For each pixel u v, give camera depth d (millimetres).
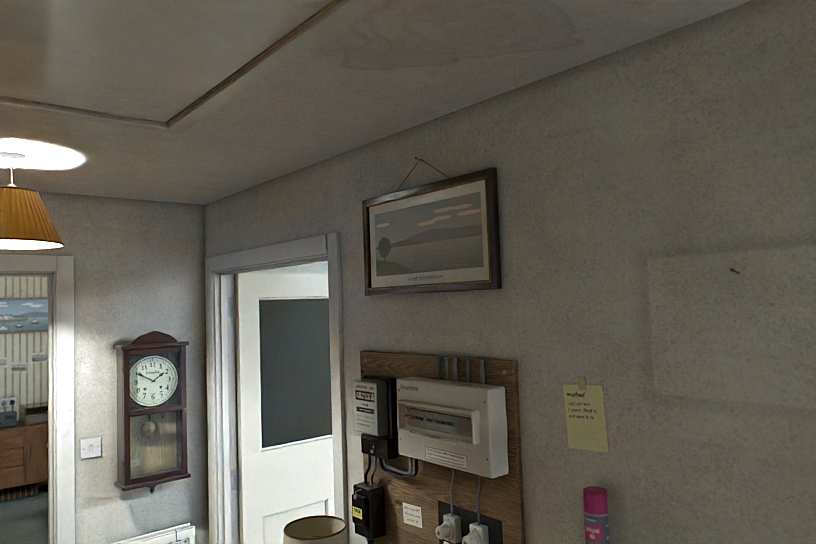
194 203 3059
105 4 1057
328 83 1471
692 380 1199
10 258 2527
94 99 1524
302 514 3189
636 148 1296
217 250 2972
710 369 1173
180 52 1265
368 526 1874
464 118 1690
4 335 6345
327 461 3294
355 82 1471
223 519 2944
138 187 2619
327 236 2193
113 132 1809
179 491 2927
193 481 2973
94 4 1055
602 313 1353
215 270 2960
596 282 1366
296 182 2393
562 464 1429
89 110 1608
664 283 1245
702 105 1190
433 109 1698
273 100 1579
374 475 1956
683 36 1220
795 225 1064
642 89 1287
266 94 1532
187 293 3017
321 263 3537
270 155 2148
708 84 1182
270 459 3078
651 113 1271
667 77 1245
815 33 1044
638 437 1284
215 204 2997
